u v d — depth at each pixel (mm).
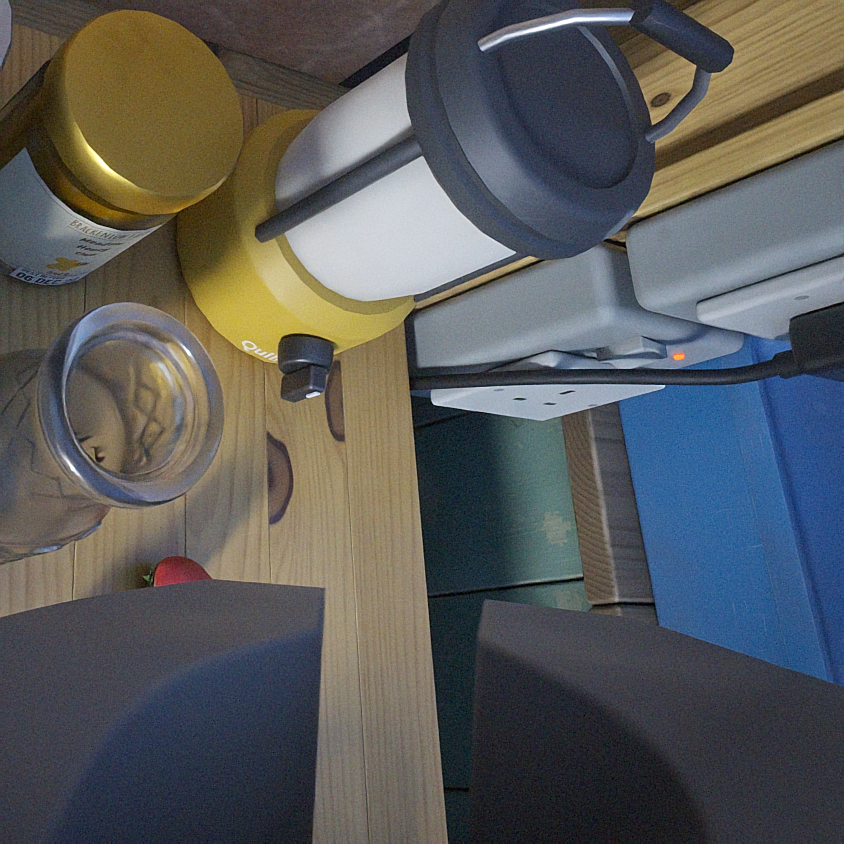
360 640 480
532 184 363
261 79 617
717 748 56
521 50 387
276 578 467
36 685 59
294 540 479
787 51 449
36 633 70
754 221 429
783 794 51
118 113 374
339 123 429
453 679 677
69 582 415
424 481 735
